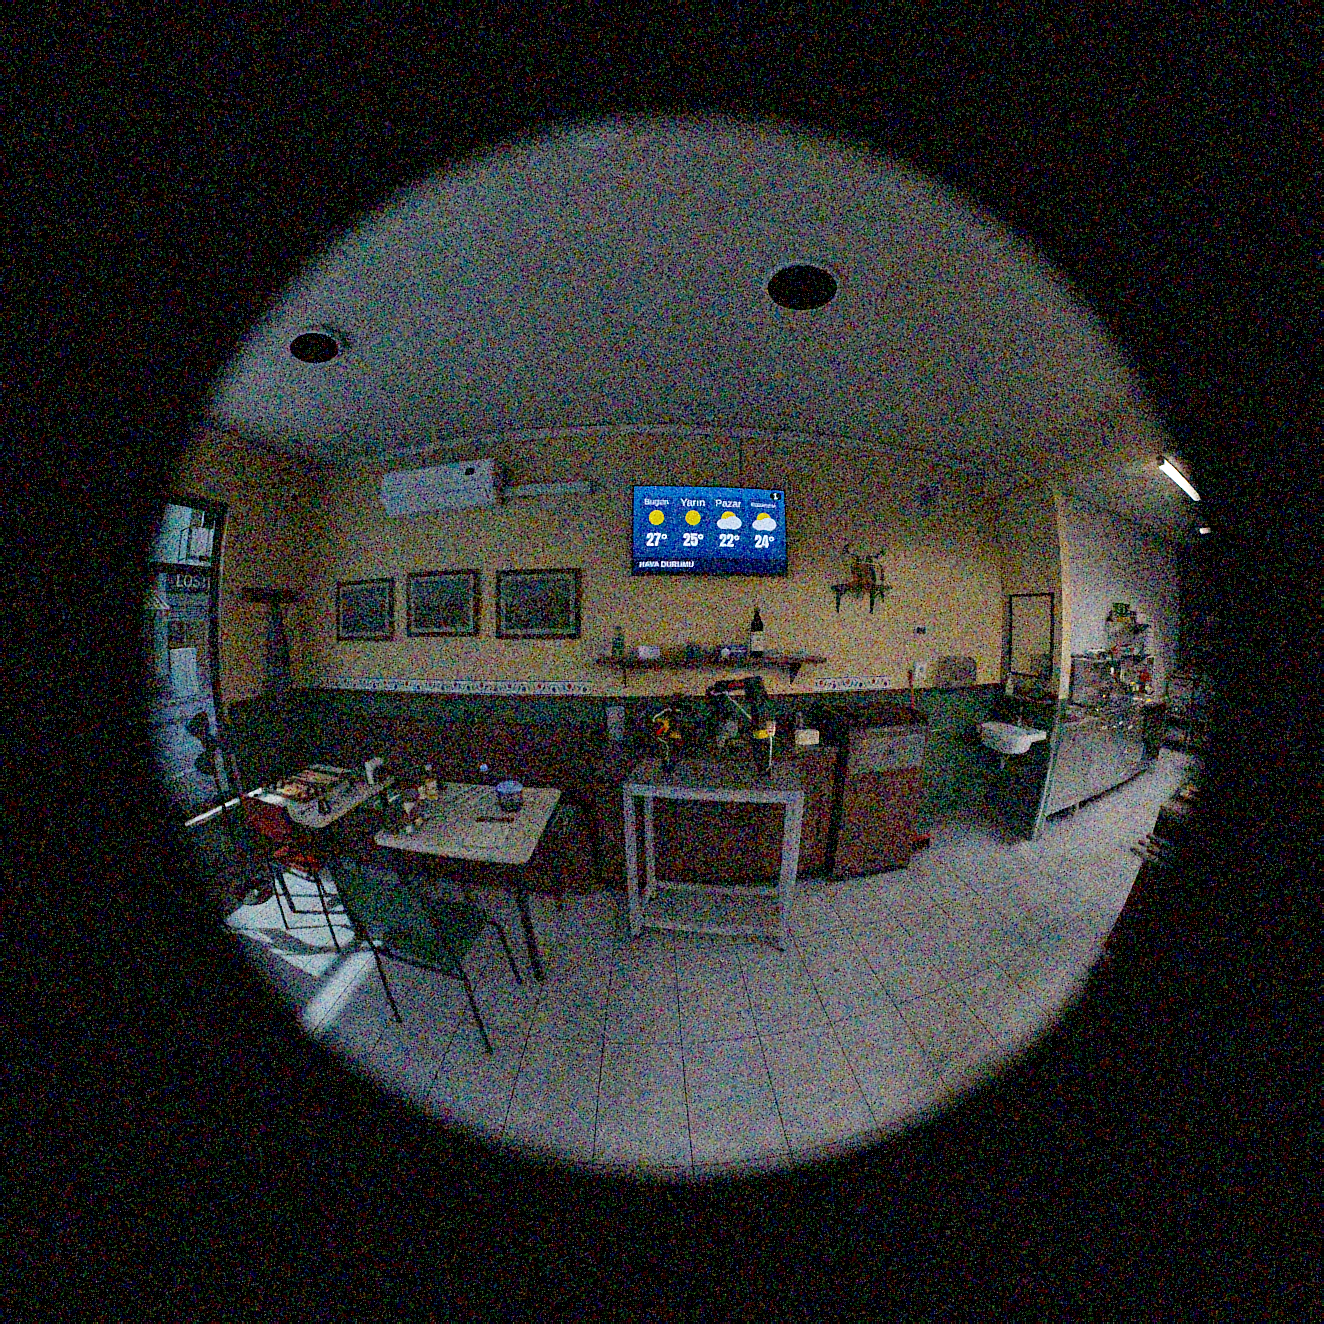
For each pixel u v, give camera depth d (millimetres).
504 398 2009
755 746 1846
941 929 1606
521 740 2523
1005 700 2692
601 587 2566
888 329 1352
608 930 1862
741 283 1199
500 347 1525
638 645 2598
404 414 1954
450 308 1171
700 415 2378
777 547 2526
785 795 1642
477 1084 786
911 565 2673
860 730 2181
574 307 1321
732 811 2234
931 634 2709
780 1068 972
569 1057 1023
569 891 2171
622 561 2565
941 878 2067
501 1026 1121
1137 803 2062
